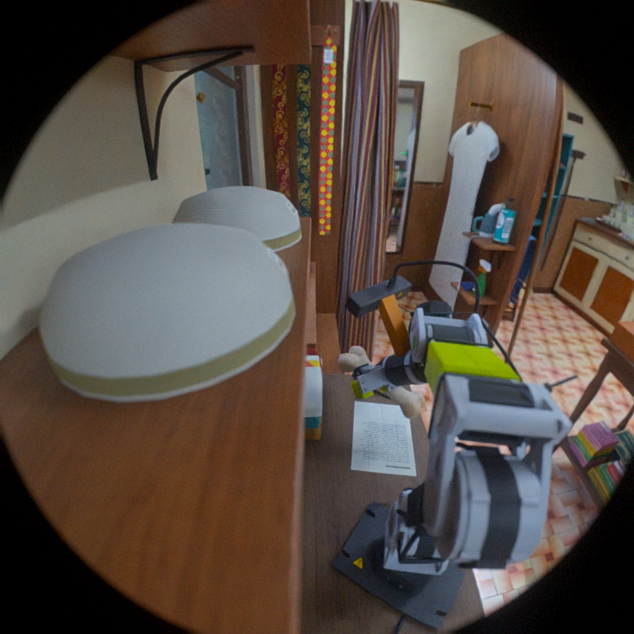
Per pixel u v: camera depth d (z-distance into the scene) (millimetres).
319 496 513
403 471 555
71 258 190
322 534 457
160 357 151
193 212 347
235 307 172
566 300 2974
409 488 373
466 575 393
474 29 1913
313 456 583
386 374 488
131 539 96
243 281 180
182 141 491
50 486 108
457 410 185
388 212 1491
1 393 151
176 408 153
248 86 1061
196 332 157
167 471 122
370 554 422
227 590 85
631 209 2308
